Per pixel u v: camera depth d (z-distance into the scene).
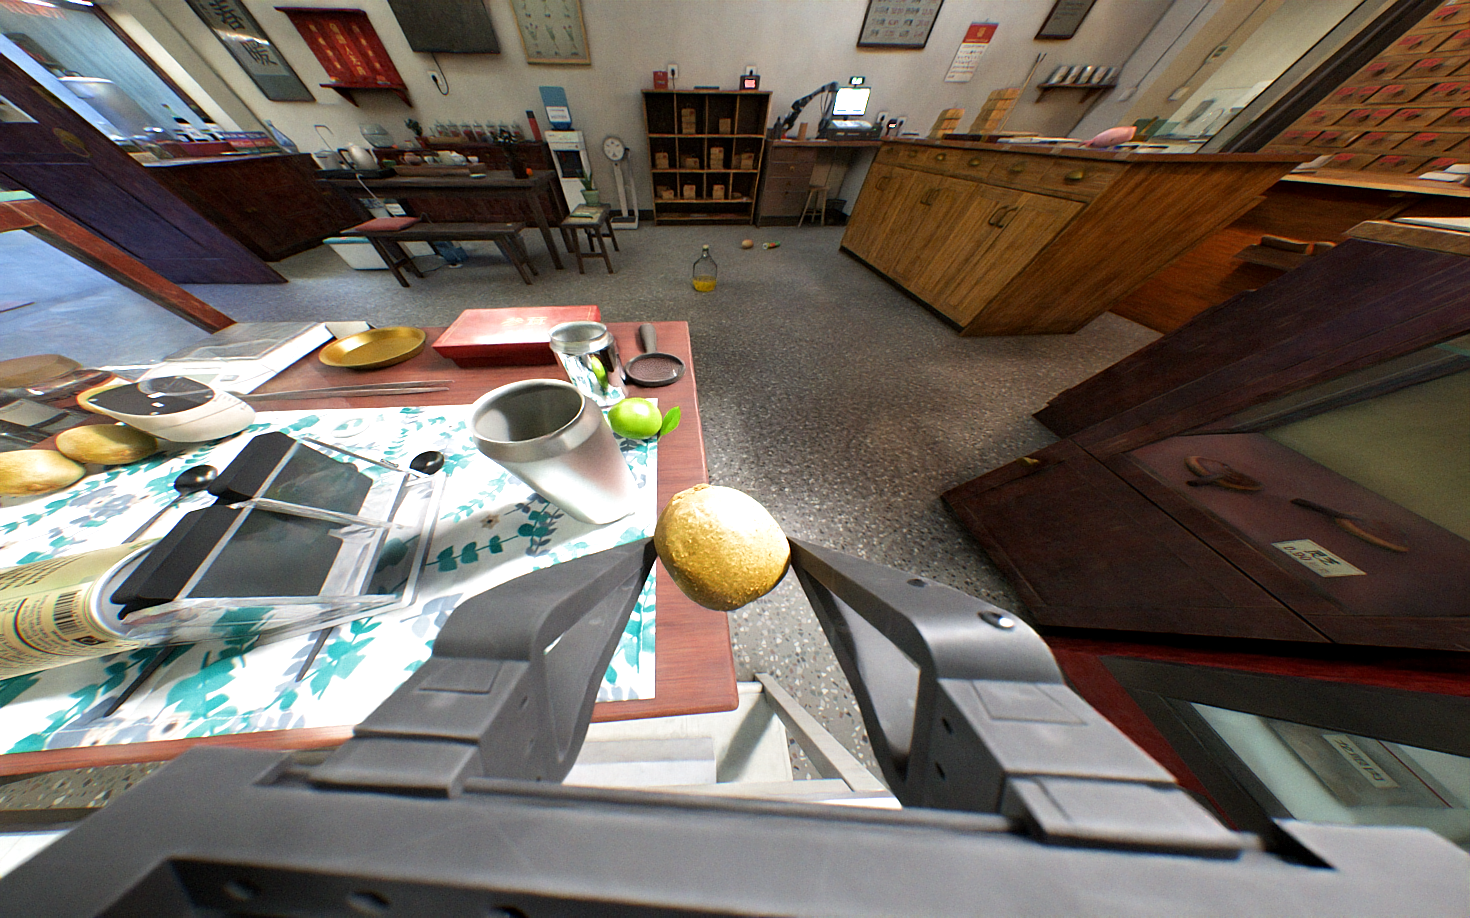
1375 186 1.252
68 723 0.179
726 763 0.533
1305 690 0.351
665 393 0.401
